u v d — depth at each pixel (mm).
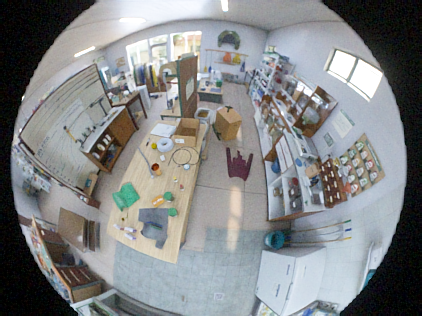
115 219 695
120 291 607
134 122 2237
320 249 587
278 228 1500
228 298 849
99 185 1604
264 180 1979
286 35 1180
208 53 3664
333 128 864
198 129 1197
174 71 966
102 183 1640
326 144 1029
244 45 3010
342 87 491
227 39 2815
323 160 1088
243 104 3466
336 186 678
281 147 1515
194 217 1570
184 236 1245
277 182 1641
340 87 528
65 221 669
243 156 2236
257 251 1305
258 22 1452
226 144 2368
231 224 1545
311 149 1133
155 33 2463
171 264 1141
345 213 534
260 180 1974
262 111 2378
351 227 368
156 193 877
